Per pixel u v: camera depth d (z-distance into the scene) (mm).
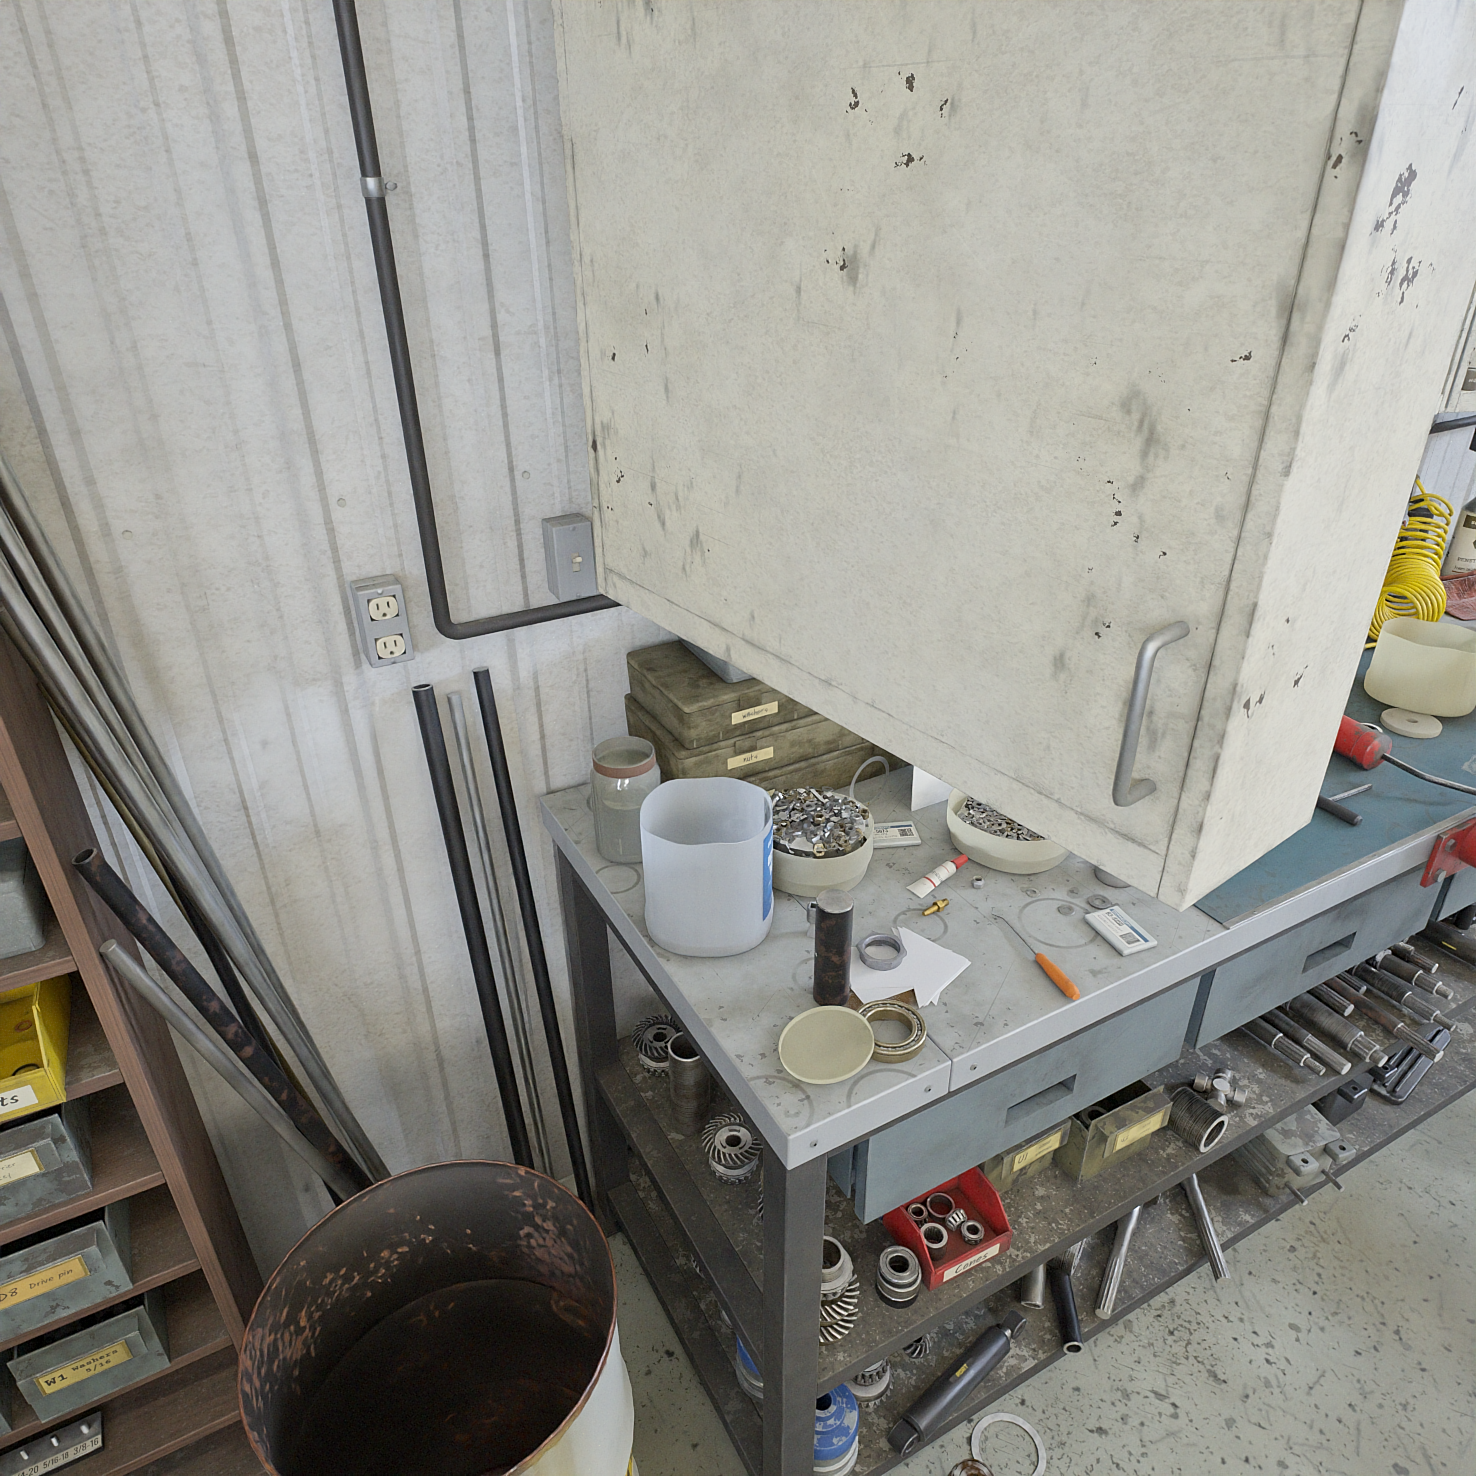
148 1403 1432
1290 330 538
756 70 768
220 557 1236
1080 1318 1698
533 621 1408
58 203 1029
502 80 1167
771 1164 1121
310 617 1316
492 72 1159
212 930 1263
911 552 797
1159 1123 1541
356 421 1244
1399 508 670
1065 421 657
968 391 708
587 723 1577
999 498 716
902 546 802
